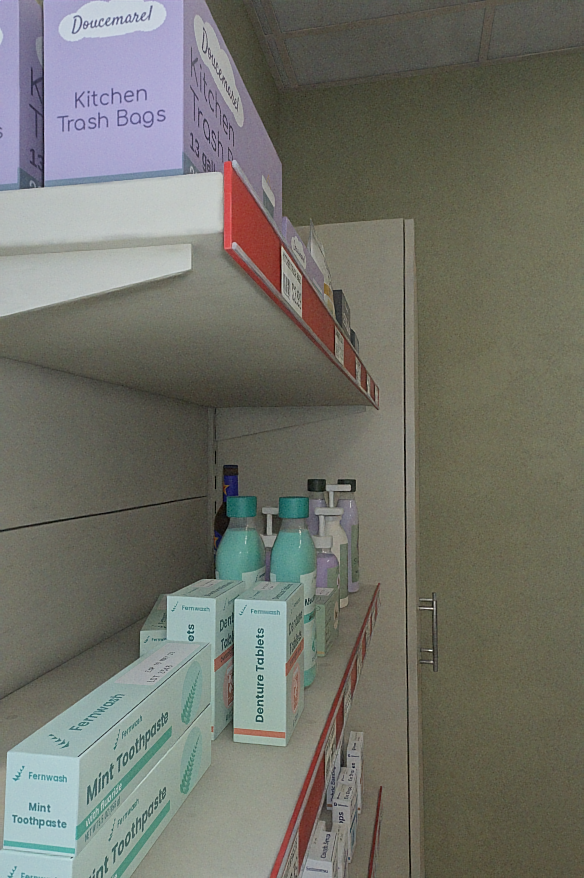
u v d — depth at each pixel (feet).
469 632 6.373
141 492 3.018
